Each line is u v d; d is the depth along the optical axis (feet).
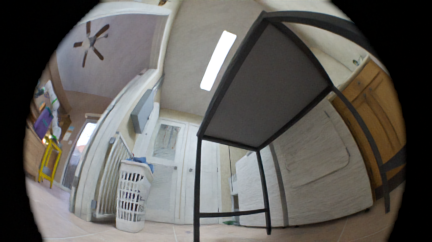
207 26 3.233
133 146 4.301
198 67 5.481
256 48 1.028
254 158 4.212
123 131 3.075
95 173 1.702
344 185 1.226
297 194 2.324
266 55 1.098
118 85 6.511
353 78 0.909
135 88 3.208
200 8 2.209
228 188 7.052
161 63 4.468
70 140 4.216
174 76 5.855
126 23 2.122
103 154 2.026
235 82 1.558
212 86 6.742
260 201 3.464
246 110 2.081
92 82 5.418
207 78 6.005
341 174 1.340
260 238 1.997
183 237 2.368
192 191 6.150
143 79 3.582
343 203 1.143
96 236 0.809
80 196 1.226
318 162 1.868
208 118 2.144
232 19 2.829
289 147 2.735
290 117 2.155
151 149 6.257
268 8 1.786
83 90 5.802
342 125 1.360
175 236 2.395
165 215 4.979
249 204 3.955
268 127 2.502
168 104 7.822
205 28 3.335
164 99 7.363
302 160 2.294
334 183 1.464
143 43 3.927
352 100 1.155
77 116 5.103
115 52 3.833
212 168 7.284
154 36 2.652
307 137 2.211
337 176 1.425
